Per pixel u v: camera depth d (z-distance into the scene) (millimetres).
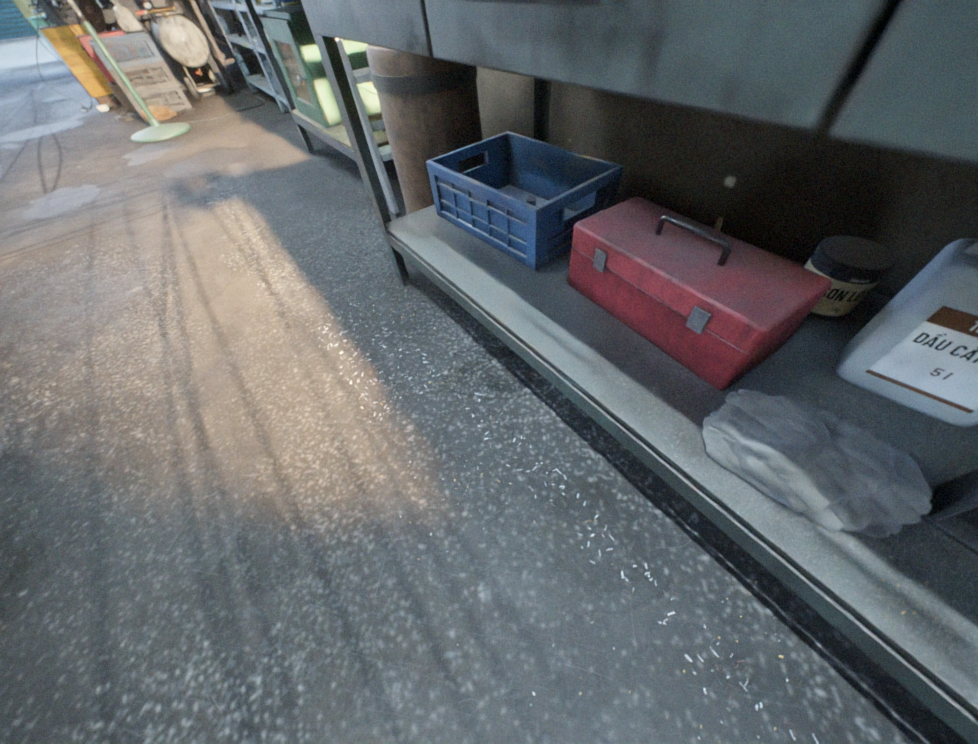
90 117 3097
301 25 1469
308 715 531
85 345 1115
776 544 452
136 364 1045
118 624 622
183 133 2590
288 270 1320
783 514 474
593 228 690
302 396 927
